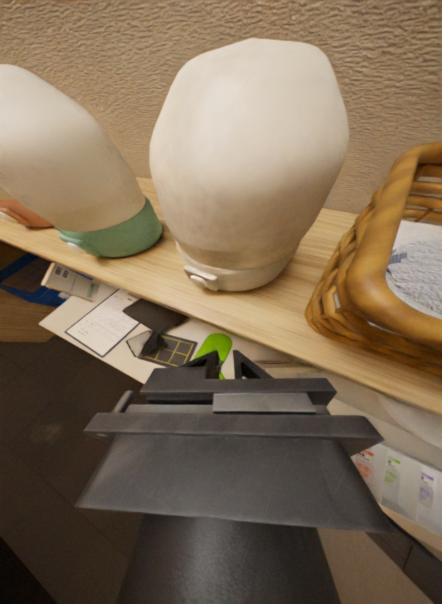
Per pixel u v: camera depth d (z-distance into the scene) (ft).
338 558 1.432
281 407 0.187
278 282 0.372
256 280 0.309
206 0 0.267
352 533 1.448
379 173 0.376
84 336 1.762
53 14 0.348
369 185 0.404
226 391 0.209
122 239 0.378
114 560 2.699
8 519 3.012
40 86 0.206
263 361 1.442
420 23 0.222
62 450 3.447
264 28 0.269
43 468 3.327
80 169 0.249
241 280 0.298
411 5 0.214
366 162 0.368
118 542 2.789
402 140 0.319
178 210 0.180
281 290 0.362
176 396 0.239
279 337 0.312
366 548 1.321
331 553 1.494
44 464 3.357
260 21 0.265
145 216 0.377
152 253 0.445
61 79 0.457
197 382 0.228
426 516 1.014
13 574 2.616
